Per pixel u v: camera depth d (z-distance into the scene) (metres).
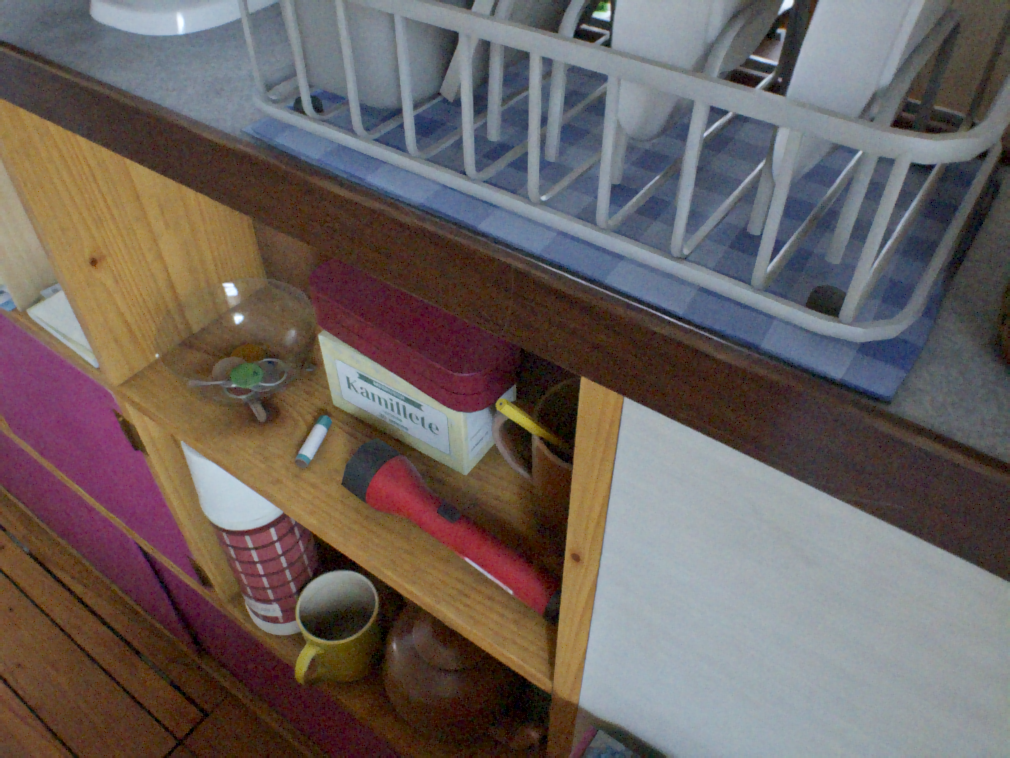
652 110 0.261
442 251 0.281
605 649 0.393
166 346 0.656
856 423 0.218
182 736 1.229
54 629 1.356
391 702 0.742
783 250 0.249
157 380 0.637
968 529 0.215
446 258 0.282
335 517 0.543
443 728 0.711
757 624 0.307
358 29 0.286
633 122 0.261
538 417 0.491
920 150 0.182
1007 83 0.203
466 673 0.706
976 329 0.250
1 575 1.431
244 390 0.619
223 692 1.280
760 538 0.277
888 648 0.270
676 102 0.265
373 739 0.892
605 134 0.231
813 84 0.205
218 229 0.651
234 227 0.664
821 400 0.221
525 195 0.299
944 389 0.232
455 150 0.324
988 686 0.252
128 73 0.386
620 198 0.299
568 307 0.259
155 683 1.289
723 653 0.333
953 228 0.255
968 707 0.263
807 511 0.255
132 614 1.377
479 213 0.290
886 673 0.278
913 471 0.215
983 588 0.230
